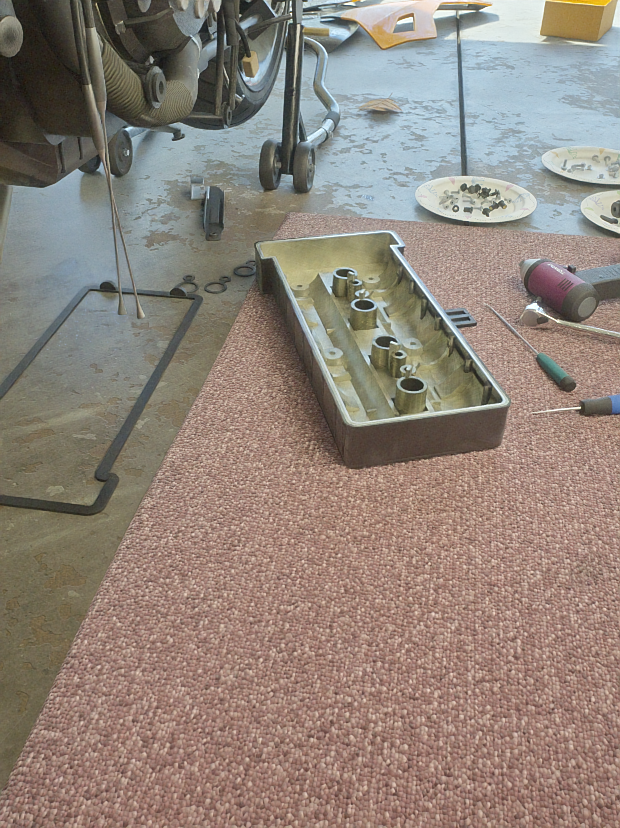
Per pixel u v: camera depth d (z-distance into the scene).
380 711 0.619
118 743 0.595
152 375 0.996
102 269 1.236
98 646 0.665
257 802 0.560
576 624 0.689
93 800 0.560
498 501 0.813
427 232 1.349
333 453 0.872
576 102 2.016
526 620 0.692
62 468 0.855
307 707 0.621
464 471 0.851
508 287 1.192
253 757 0.587
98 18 0.632
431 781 0.574
